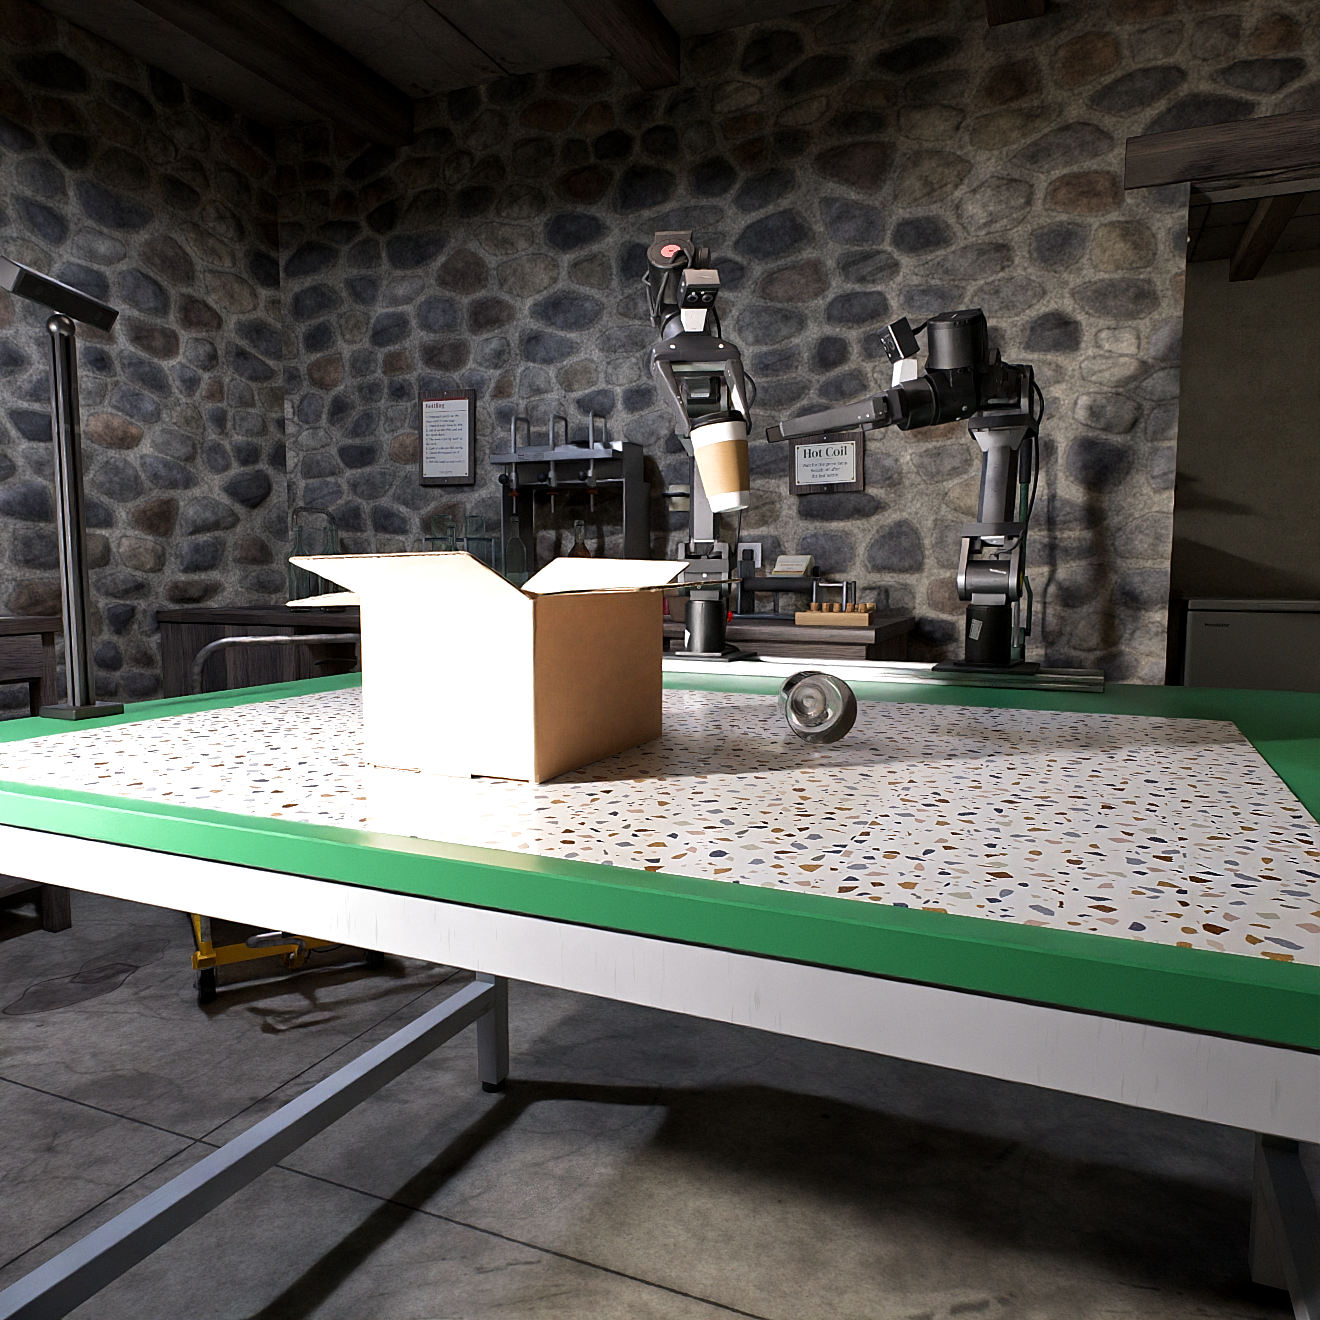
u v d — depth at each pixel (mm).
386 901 589
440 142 3674
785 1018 488
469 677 752
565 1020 2183
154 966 2475
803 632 2588
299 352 4040
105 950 2578
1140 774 783
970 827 622
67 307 1050
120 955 2545
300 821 637
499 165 3594
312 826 625
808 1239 1471
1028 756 857
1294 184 2745
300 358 4042
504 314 3629
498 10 3115
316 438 4030
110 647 3388
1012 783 749
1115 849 573
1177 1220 1515
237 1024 2162
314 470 4043
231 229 3794
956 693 1296
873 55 3047
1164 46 2732
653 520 3462
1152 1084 420
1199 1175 1628
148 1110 1819
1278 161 2625
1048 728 1008
